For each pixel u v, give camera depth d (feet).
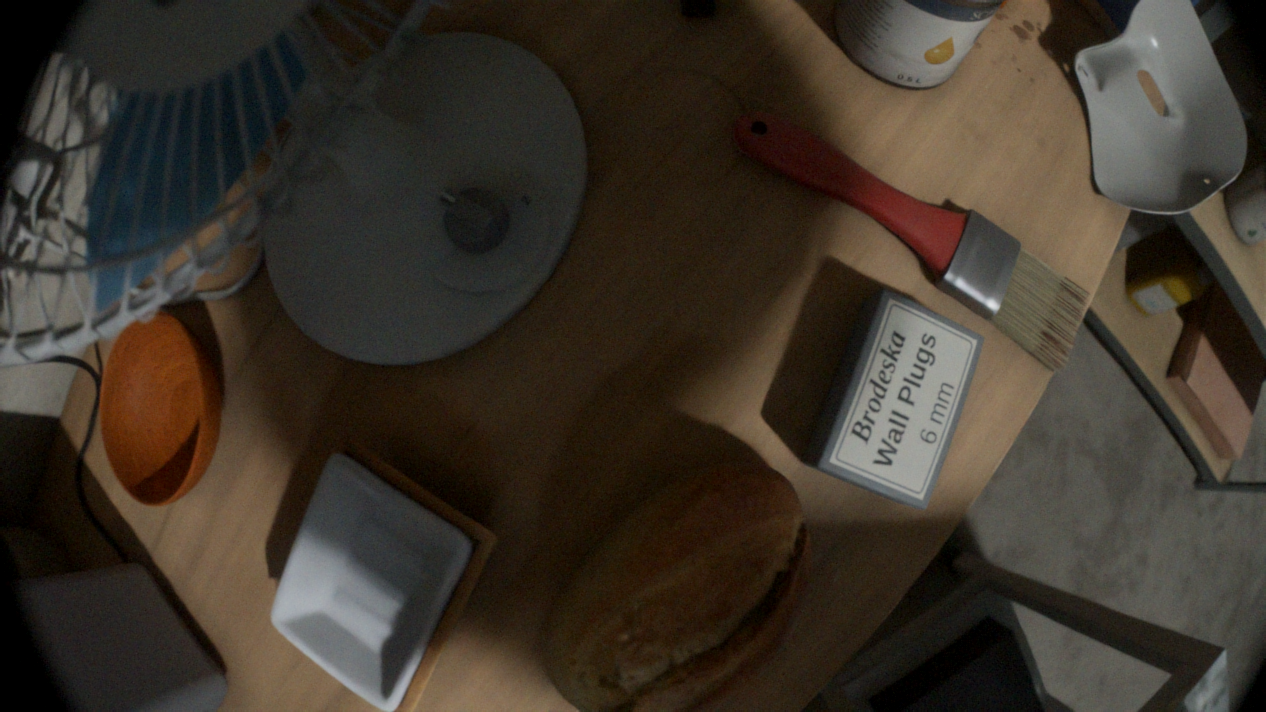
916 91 1.104
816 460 0.924
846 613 1.008
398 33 0.504
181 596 1.060
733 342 1.067
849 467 0.906
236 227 0.603
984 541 3.749
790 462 1.041
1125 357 3.510
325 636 0.924
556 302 1.087
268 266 1.074
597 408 1.065
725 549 0.803
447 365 1.084
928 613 3.125
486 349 1.084
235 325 1.117
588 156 1.114
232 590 1.057
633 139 1.114
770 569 0.815
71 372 1.128
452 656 1.028
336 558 0.971
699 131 1.110
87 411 1.123
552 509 1.050
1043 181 1.073
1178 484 3.676
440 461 1.067
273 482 1.077
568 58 1.140
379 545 0.979
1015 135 1.086
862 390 0.917
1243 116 1.607
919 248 1.030
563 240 1.055
